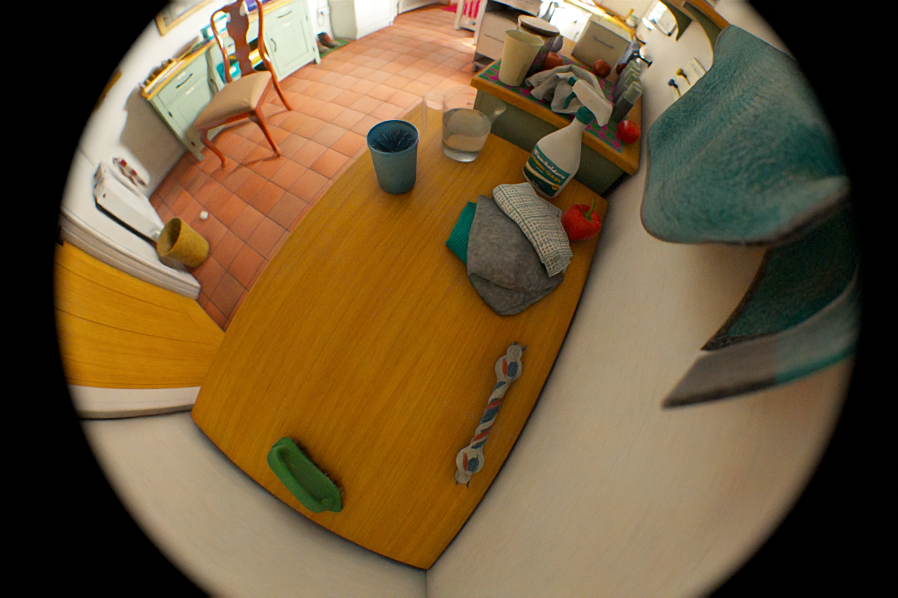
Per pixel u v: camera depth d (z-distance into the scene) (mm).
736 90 96
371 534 314
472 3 2645
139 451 129
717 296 184
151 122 758
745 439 87
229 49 837
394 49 1853
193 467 220
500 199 462
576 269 521
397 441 380
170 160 1142
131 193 672
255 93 933
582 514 184
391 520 331
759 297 121
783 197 56
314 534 283
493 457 392
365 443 370
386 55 1802
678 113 191
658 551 83
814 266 66
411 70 1750
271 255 1165
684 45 374
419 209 506
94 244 288
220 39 666
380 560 297
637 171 506
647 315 287
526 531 228
